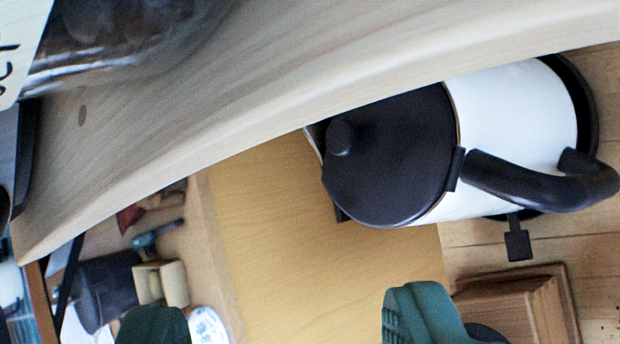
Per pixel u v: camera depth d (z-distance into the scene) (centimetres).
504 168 31.4
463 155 30.9
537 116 39.1
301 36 6.7
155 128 8.7
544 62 45.1
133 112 9.0
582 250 52.8
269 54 7.0
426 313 8.7
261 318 93.0
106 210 12.4
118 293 86.5
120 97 9.1
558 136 42.5
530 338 46.3
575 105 45.4
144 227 89.1
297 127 9.6
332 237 111.0
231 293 85.3
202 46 7.5
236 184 87.0
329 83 6.8
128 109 9.0
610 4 5.2
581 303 54.7
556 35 6.3
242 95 7.5
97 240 102.0
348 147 30.8
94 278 81.2
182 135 8.4
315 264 106.4
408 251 136.4
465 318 48.3
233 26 7.1
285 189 98.3
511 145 36.5
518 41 6.3
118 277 86.6
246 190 89.3
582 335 55.9
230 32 7.2
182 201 79.4
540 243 54.3
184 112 8.2
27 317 68.9
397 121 30.9
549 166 43.2
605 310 53.9
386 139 31.6
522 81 38.3
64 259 103.0
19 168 11.4
